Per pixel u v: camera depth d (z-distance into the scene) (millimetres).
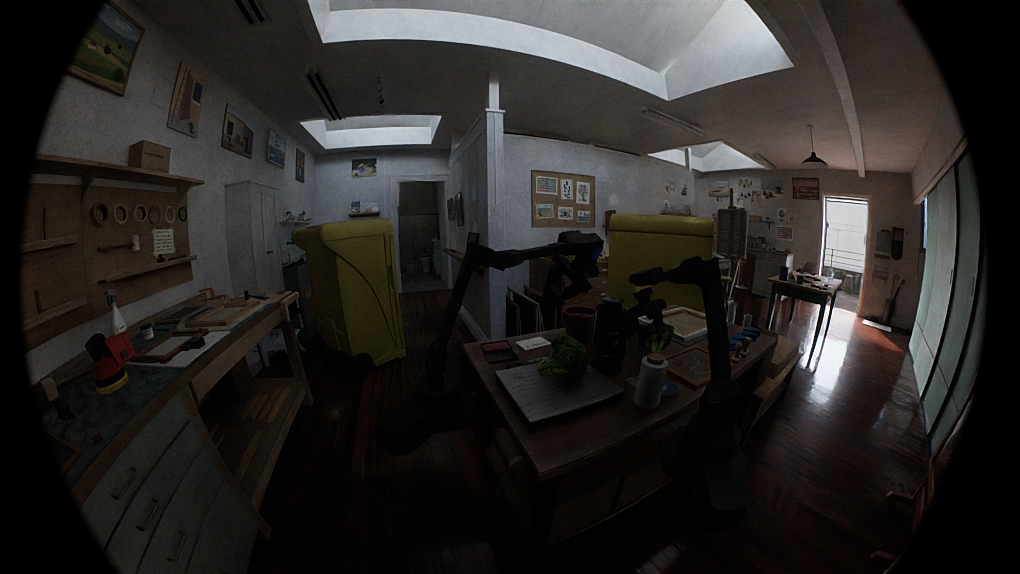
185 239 1116
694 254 1716
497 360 974
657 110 2697
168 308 910
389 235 2335
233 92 1408
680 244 1776
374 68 1858
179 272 1055
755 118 2187
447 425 620
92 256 334
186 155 1023
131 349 323
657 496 987
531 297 3260
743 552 524
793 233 3798
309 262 2353
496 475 999
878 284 2017
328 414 1622
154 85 520
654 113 2684
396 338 2488
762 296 4145
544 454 533
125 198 532
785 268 2088
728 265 3583
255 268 1821
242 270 1772
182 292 1090
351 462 1237
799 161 3018
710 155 5254
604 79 2164
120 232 523
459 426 618
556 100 2793
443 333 650
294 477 1024
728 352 442
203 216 1328
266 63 1290
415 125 4335
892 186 1492
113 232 471
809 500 564
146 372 408
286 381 1593
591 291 2725
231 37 834
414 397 647
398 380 2166
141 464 204
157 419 328
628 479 741
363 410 1727
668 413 616
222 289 1598
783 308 3356
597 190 3418
